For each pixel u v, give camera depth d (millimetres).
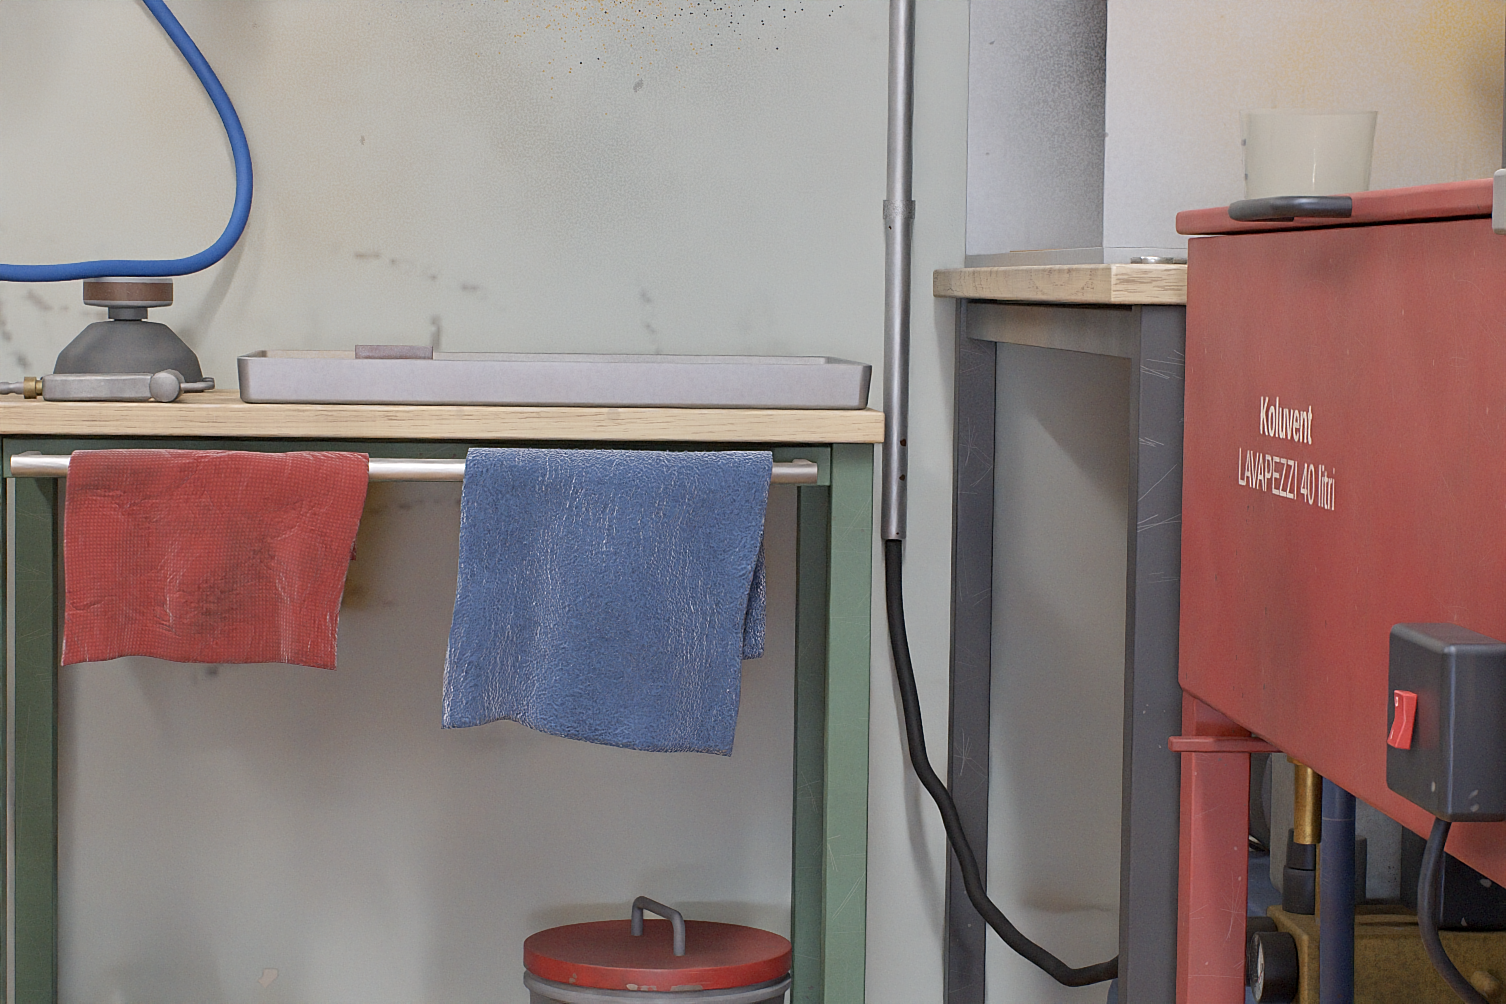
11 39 2927
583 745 2998
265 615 2562
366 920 2994
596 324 2975
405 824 2991
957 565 2951
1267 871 2668
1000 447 3005
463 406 2623
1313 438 1699
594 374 2629
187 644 2553
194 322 2952
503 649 2573
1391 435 1548
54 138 2934
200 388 2603
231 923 2987
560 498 2561
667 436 2623
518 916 3003
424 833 2993
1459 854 1432
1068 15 2942
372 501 2972
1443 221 1468
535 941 2816
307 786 2984
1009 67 2941
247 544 2556
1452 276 1449
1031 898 3033
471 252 2964
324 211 2953
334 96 2948
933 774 2909
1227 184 2259
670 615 2563
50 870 2926
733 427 2626
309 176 2951
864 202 2984
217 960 2988
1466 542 1424
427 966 3001
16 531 2906
